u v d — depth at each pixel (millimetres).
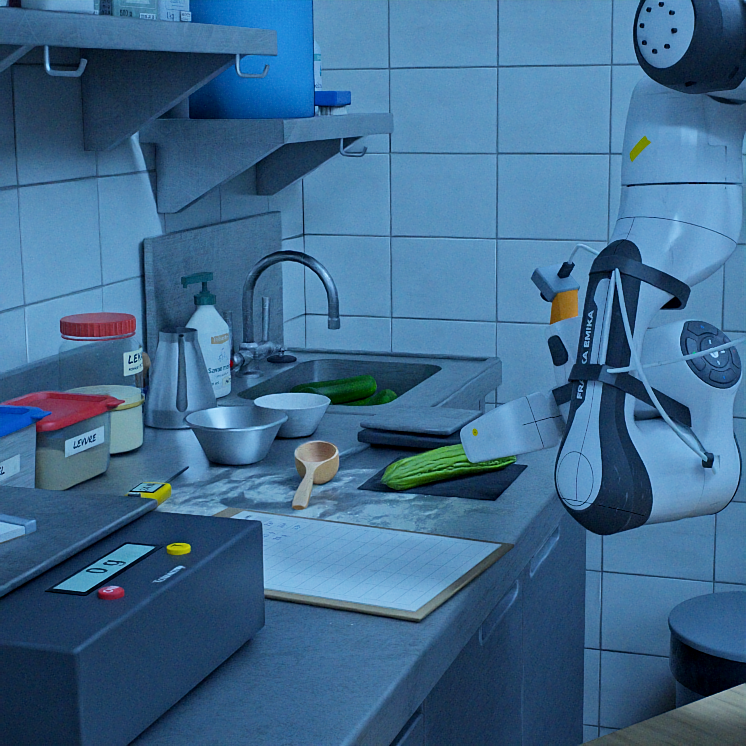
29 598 1027
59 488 1661
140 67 1985
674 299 1366
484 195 2697
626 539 2728
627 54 2570
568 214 2654
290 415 1889
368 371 2573
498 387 2754
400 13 2687
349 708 1078
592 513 1308
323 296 2835
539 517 1579
